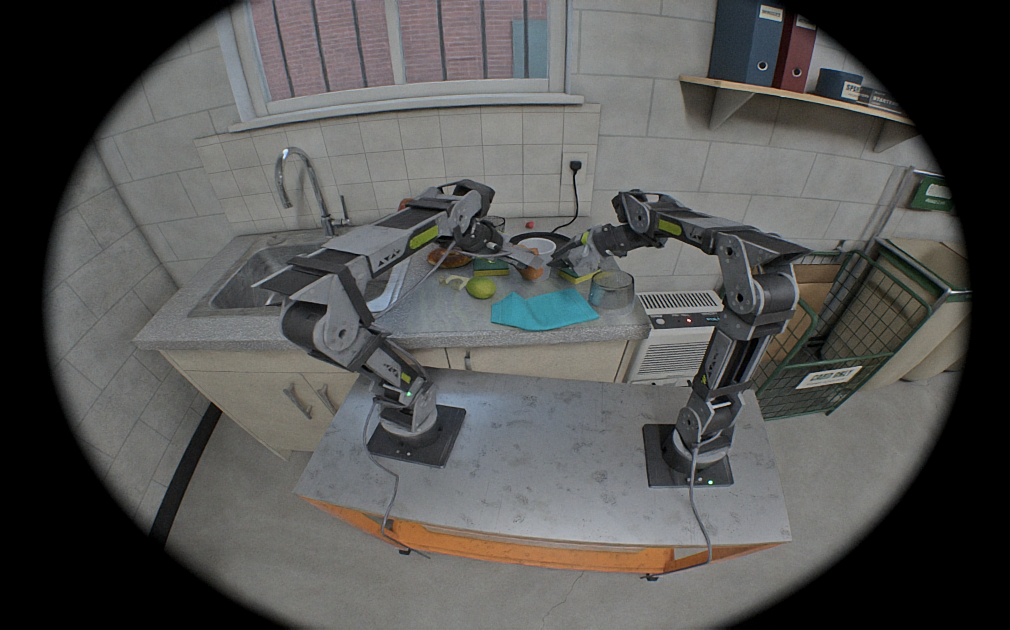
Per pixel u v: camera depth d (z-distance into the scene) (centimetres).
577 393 74.7
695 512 51.4
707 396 48.2
